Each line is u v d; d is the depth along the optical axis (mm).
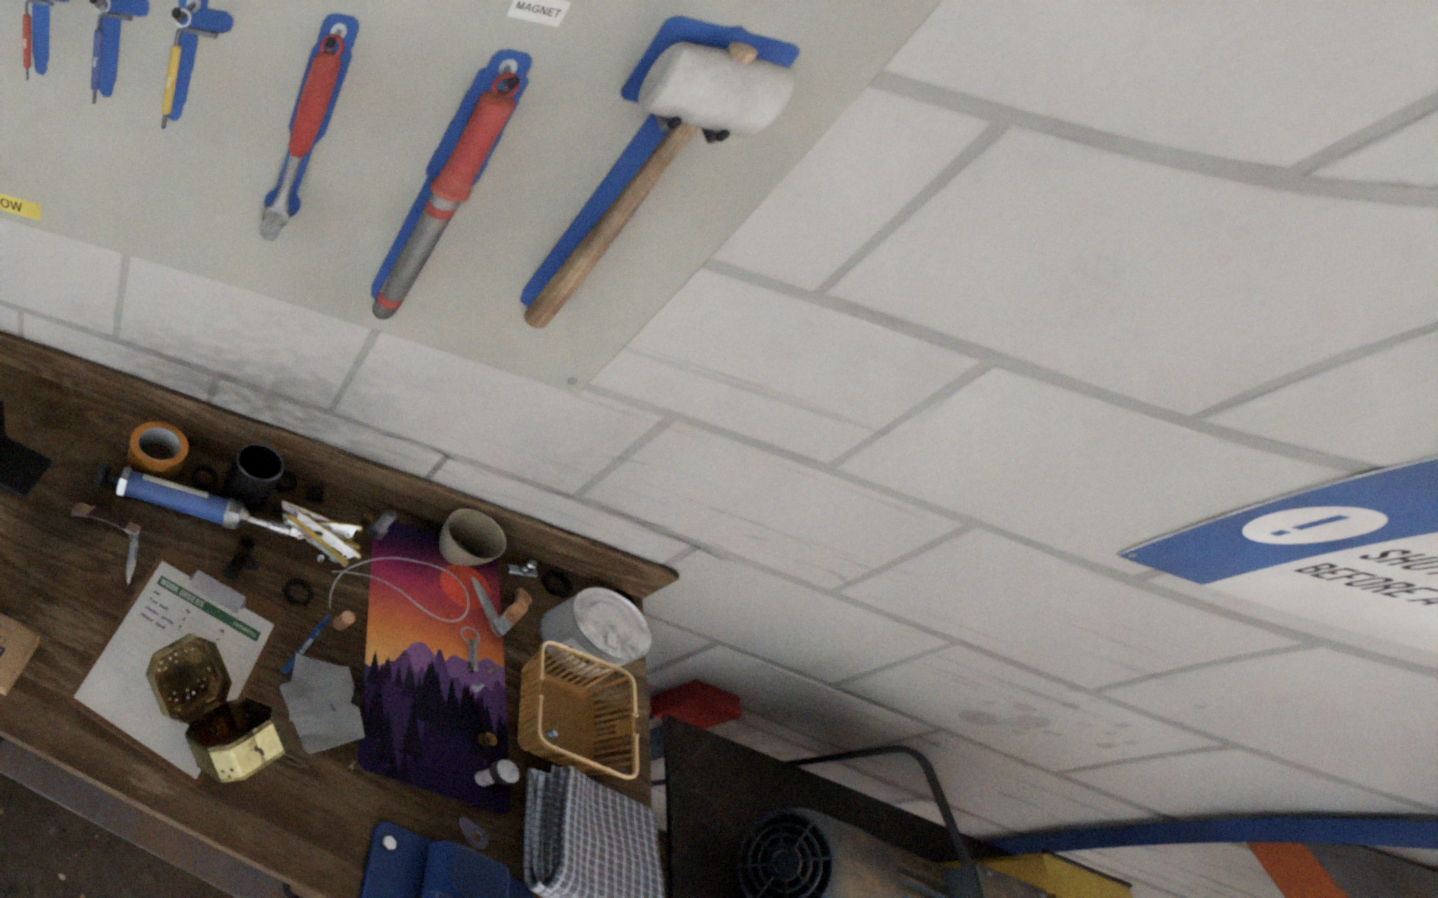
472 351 860
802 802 958
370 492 1145
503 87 585
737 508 843
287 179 767
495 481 1017
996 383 584
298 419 1120
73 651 987
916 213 532
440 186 679
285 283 921
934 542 732
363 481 1133
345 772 875
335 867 806
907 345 608
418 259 750
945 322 575
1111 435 556
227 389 1146
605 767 792
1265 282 434
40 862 1572
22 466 1188
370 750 887
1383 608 536
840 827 787
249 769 786
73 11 772
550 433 905
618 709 915
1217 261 440
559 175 660
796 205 579
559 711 913
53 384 1325
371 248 823
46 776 1513
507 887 726
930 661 849
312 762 884
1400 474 470
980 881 690
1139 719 738
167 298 1057
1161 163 423
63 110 879
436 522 1118
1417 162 371
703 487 847
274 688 948
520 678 948
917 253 551
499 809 836
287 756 890
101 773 881
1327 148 382
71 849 1589
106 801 1478
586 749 877
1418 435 453
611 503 940
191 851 1413
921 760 810
